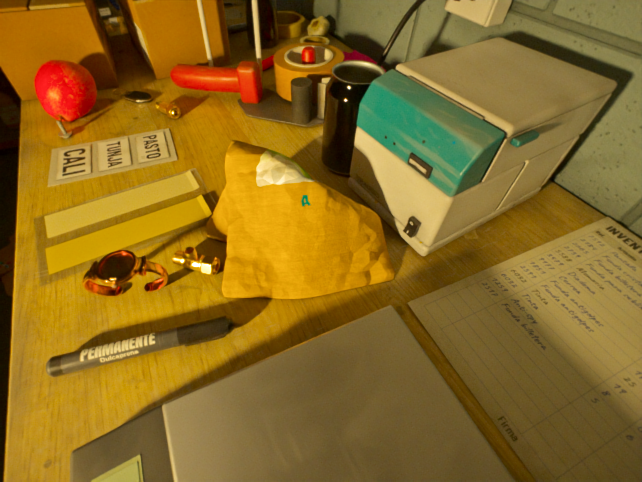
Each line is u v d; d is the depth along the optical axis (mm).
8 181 1674
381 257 326
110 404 248
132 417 243
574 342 287
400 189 324
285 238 308
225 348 277
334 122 374
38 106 520
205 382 259
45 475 220
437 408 214
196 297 308
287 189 295
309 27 715
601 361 276
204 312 298
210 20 569
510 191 341
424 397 218
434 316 299
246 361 270
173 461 193
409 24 552
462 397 256
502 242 360
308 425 206
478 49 345
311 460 194
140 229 355
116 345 260
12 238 1419
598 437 241
